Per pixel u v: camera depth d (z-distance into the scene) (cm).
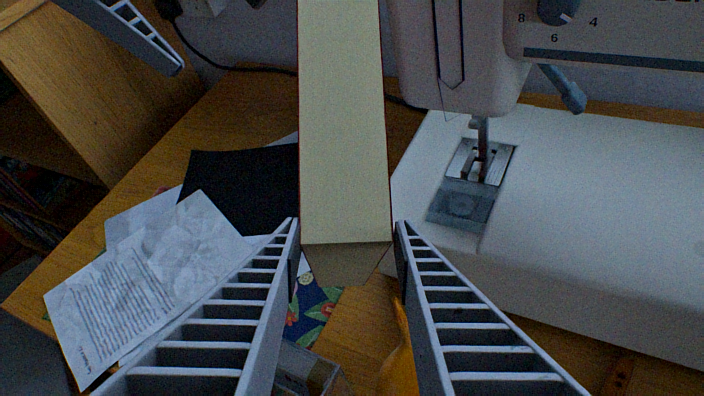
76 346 47.4
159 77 82.5
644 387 34.6
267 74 73.9
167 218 56.7
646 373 35.1
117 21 19.7
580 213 35.5
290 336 43.2
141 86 79.7
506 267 34.6
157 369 8.8
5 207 138.3
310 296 45.6
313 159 16.8
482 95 30.4
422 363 10.7
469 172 40.5
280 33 74.4
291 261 13.8
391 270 43.0
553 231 35.0
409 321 13.1
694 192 34.6
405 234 15.3
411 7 28.0
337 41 18.0
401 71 32.1
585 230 34.5
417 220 38.3
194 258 51.7
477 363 9.6
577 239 34.1
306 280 47.0
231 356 9.5
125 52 75.7
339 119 17.2
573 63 26.1
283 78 72.2
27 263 66.4
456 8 26.7
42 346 56.3
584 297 33.1
